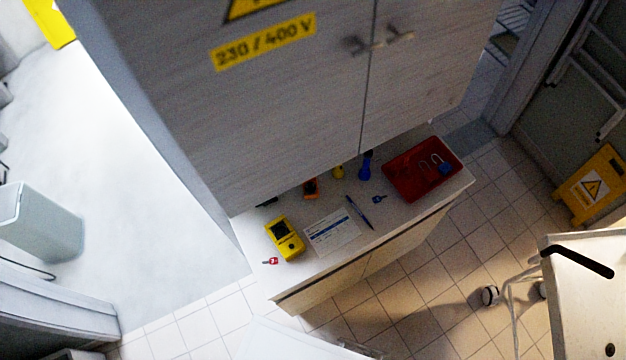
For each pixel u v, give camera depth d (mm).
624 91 1188
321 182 1083
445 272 1742
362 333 1619
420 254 1801
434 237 1842
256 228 1018
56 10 2615
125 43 342
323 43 506
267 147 658
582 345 894
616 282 981
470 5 592
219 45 417
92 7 401
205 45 405
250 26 417
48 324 1092
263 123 593
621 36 1106
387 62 624
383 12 509
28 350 1214
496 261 1748
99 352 1546
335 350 916
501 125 2088
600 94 1370
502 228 1838
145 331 1646
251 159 663
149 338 1628
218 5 368
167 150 731
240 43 431
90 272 1813
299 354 914
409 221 1008
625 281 977
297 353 916
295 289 1052
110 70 501
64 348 1408
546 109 1775
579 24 1300
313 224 1016
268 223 976
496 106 2038
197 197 941
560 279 1019
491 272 1721
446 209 1288
